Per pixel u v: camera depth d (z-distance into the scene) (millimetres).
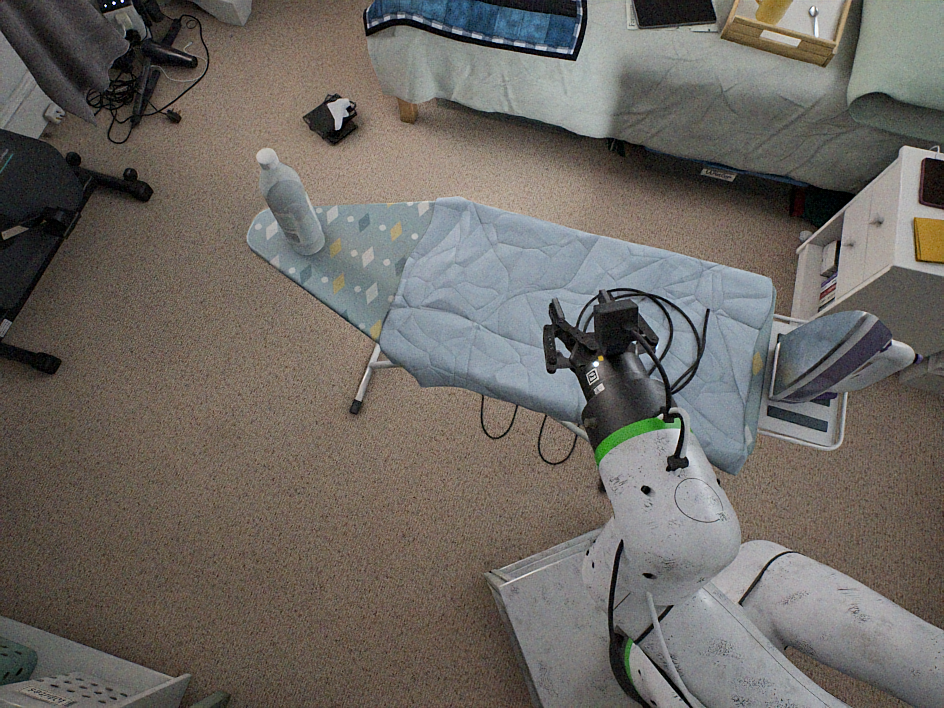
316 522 1884
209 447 1972
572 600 1058
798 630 779
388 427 1986
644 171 2318
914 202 1595
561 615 1050
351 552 1852
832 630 742
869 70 1643
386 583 1820
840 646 733
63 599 1821
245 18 2599
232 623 1789
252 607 1803
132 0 2451
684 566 505
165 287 2176
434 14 1876
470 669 1738
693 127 1942
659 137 2010
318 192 2307
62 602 1818
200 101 2465
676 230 2226
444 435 1974
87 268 2206
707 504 515
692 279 1187
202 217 2275
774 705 546
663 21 1817
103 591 1826
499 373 1125
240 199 2301
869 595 750
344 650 1760
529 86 1987
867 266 1677
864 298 1714
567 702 1005
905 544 1840
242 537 1873
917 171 1627
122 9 2418
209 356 2081
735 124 1889
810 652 776
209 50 2557
